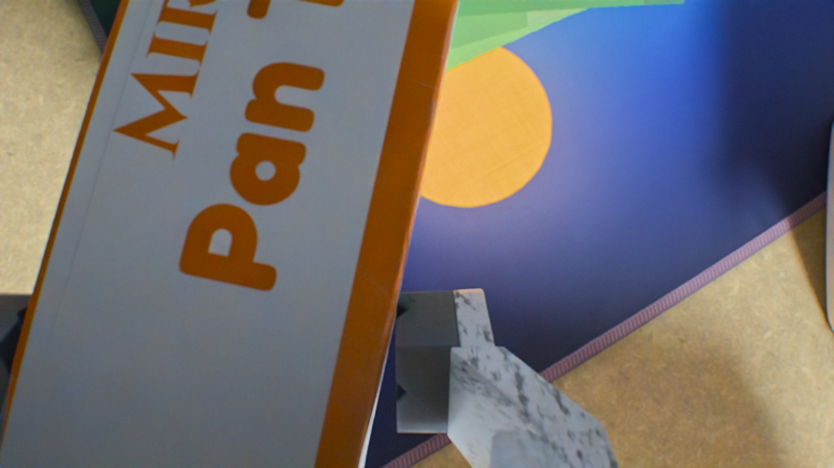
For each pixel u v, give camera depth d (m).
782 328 0.210
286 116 0.092
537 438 0.068
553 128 0.217
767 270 0.213
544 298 0.207
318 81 0.093
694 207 0.214
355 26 0.095
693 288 0.209
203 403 0.085
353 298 0.088
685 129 0.219
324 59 0.094
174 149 0.091
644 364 0.207
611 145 0.217
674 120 0.219
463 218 0.211
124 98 0.092
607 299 0.207
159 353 0.086
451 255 0.208
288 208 0.090
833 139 0.216
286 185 0.091
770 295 0.212
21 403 0.085
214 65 0.094
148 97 0.092
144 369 0.086
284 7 0.095
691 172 0.216
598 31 0.224
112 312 0.087
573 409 0.073
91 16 0.220
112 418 0.085
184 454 0.084
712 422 0.204
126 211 0.089
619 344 0.208
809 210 0.215
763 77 0.223
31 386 0.085
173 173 0.091
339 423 0.085
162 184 0.090
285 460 0.084
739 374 0.207
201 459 0.084
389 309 0.088
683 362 0.207
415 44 0.095
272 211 0.090
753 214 0.214
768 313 0.211
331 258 0.089
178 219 0.089
